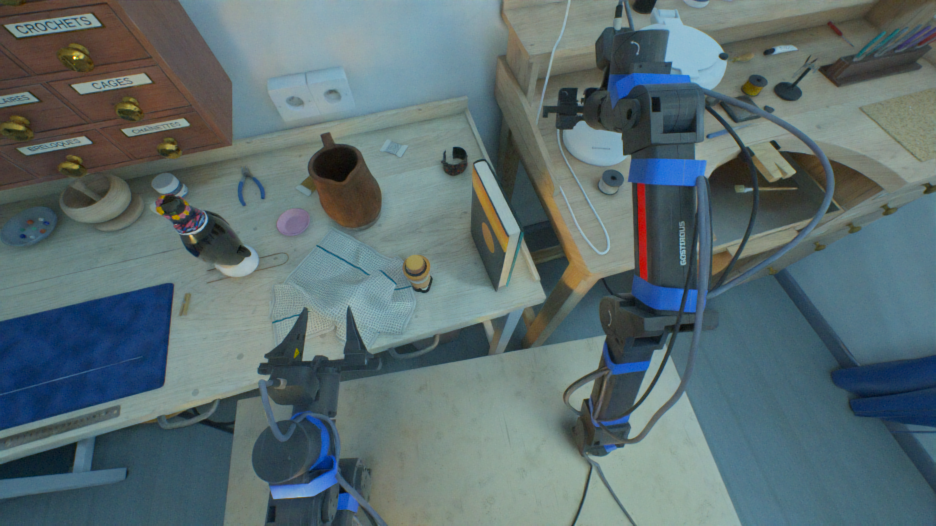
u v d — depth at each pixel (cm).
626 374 50.3
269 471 38.1
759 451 139.7
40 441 61.2
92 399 63.8
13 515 124.8
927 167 85.8
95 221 75.4
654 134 36.5
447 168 87.7
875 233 133.1
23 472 112.0
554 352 77.7
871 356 144.5
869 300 140.3
